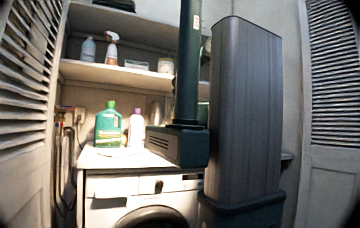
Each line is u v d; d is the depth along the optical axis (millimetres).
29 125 386
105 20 1142
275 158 412
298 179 1144
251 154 376
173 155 365
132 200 802
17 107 349
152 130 501
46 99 472
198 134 355
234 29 367
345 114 823
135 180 805
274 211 390
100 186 745
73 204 1159
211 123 395
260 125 390
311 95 993
